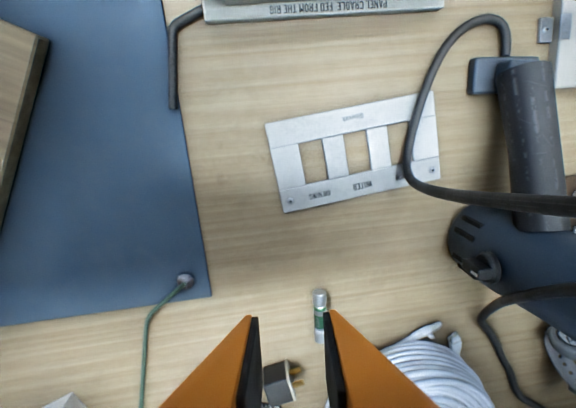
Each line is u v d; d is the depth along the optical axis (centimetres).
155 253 30.1
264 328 33.6
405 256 33.7
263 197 30.4
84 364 32.1
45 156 27.1
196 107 27.9
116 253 29.7
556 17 29.2
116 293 30.5
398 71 29.3
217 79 27.6
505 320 37.2
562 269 22.3
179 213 29.5
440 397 31.4
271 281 32.5
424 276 34.5
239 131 28.8
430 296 35.2
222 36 26.9
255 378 8.9
